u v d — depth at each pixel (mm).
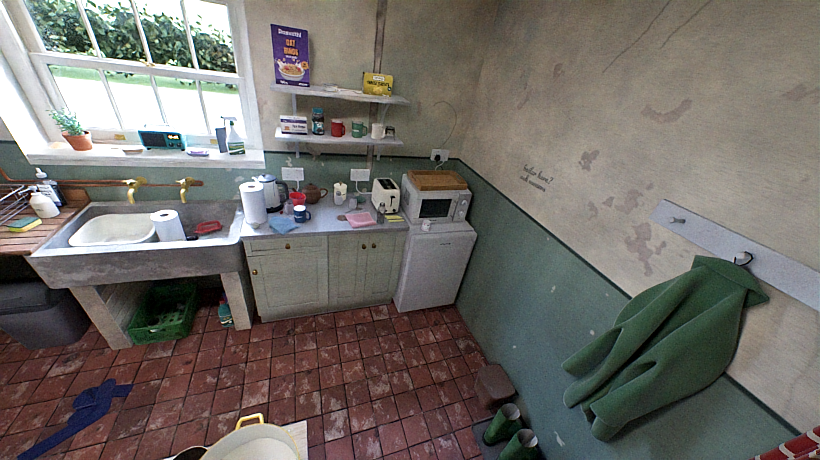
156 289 2150
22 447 1425
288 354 2044
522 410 1900
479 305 2307
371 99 1771
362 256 2082
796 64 786
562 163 1503
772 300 850
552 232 1589
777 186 829
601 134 1301
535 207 1694
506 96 1874
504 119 1905
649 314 1054
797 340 811
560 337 1578
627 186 1210
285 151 1989
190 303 2093
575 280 1470
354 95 1737
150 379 1768
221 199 2034
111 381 1723
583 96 1373
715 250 948
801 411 811
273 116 1844
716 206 954
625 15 1180
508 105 1861
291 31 1542
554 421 1651
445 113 2209
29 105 1608
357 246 2024
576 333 1482
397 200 2080
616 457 1321
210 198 2006
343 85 1872
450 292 2524
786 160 811
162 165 1801
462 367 2166
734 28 892
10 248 1351
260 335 2127
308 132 1889
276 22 1587
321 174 2167
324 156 2097
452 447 1715
